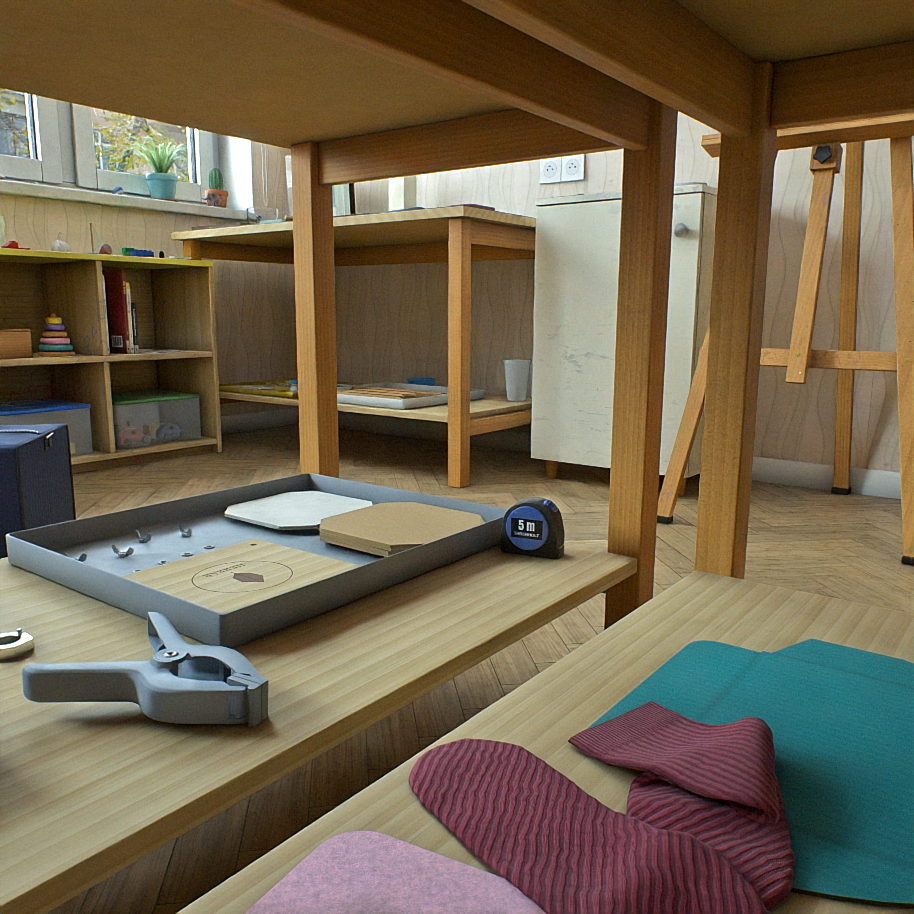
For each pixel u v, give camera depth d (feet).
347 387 9.261
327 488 4.098
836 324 7.246
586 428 7.446
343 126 3.582
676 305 6.764
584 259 7.213
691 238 6.607
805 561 5.295
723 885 1.303
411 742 3.040
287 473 8.066
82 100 3.164
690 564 5.218
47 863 1.392
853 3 2.131
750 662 2.190
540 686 2.061
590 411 7.395
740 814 1.487
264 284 10.936
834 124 5.376
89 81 2.900
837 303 7.217
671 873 1.320
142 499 6.920
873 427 7.185
